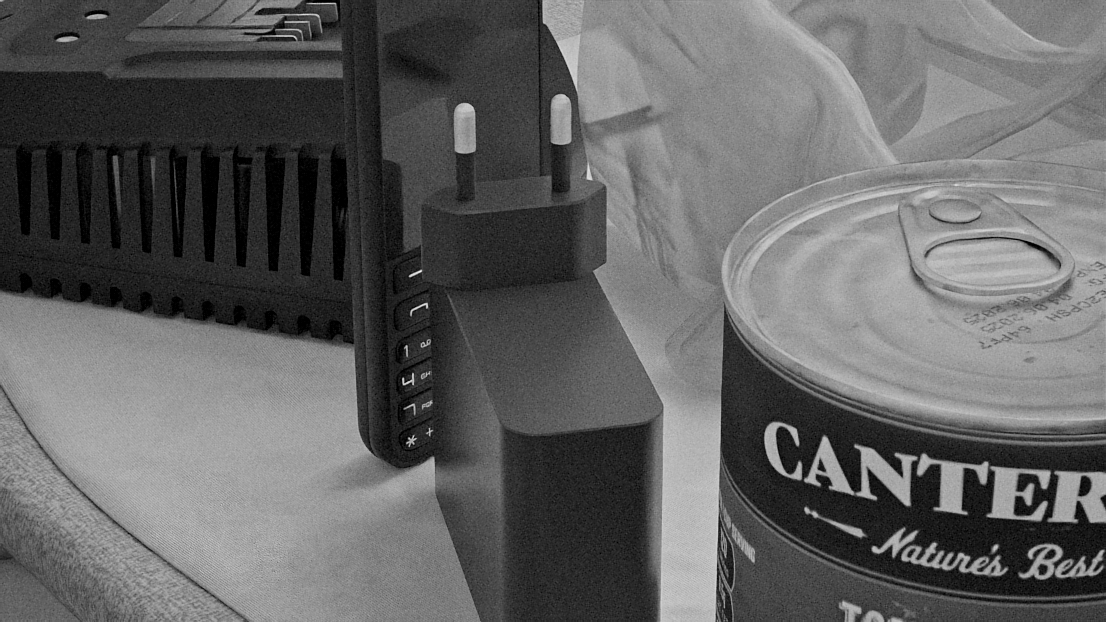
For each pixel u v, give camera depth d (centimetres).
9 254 64.5
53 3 67.5
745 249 41.6
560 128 51.8
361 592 53.2
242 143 61.5
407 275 55.5
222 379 61.2
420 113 54.3
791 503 38.7
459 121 51.3
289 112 60.9
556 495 47.8
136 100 62.1
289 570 53.9
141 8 66.2
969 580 37.4
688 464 57.7
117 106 62.3
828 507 38.1
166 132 62.1
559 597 48.8
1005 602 37.4
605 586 48.9
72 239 63.7
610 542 48.5
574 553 48.5
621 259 66.6
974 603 37.5
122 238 63.2
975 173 43.9
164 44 63.4
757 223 42.0
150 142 62.3
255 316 62.9
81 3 67.8
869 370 38.1
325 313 62.2
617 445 47.7
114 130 62.6
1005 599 37.4
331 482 57.0
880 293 40.4
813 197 43.0
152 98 61.9
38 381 61.1
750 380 39.0
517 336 50.6
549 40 66.9
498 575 49.5
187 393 60.6
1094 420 36.1
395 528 55.4
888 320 39.6
